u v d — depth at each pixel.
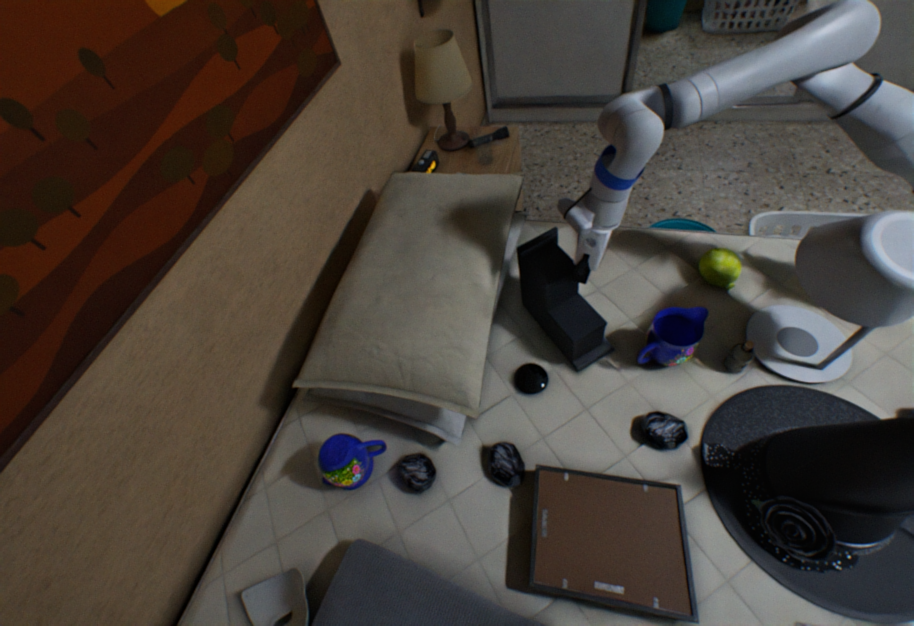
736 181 2.003
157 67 0.665
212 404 0.878
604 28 2.124
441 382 0.784
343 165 1.230
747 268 1.058
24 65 0.514
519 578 0.757
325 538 0.854
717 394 0.888
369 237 1.016
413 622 0.675
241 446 0.971
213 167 0.783
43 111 0.536
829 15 0.585
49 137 0.545
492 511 0.830
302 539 0.860
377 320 0.854
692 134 2.266
